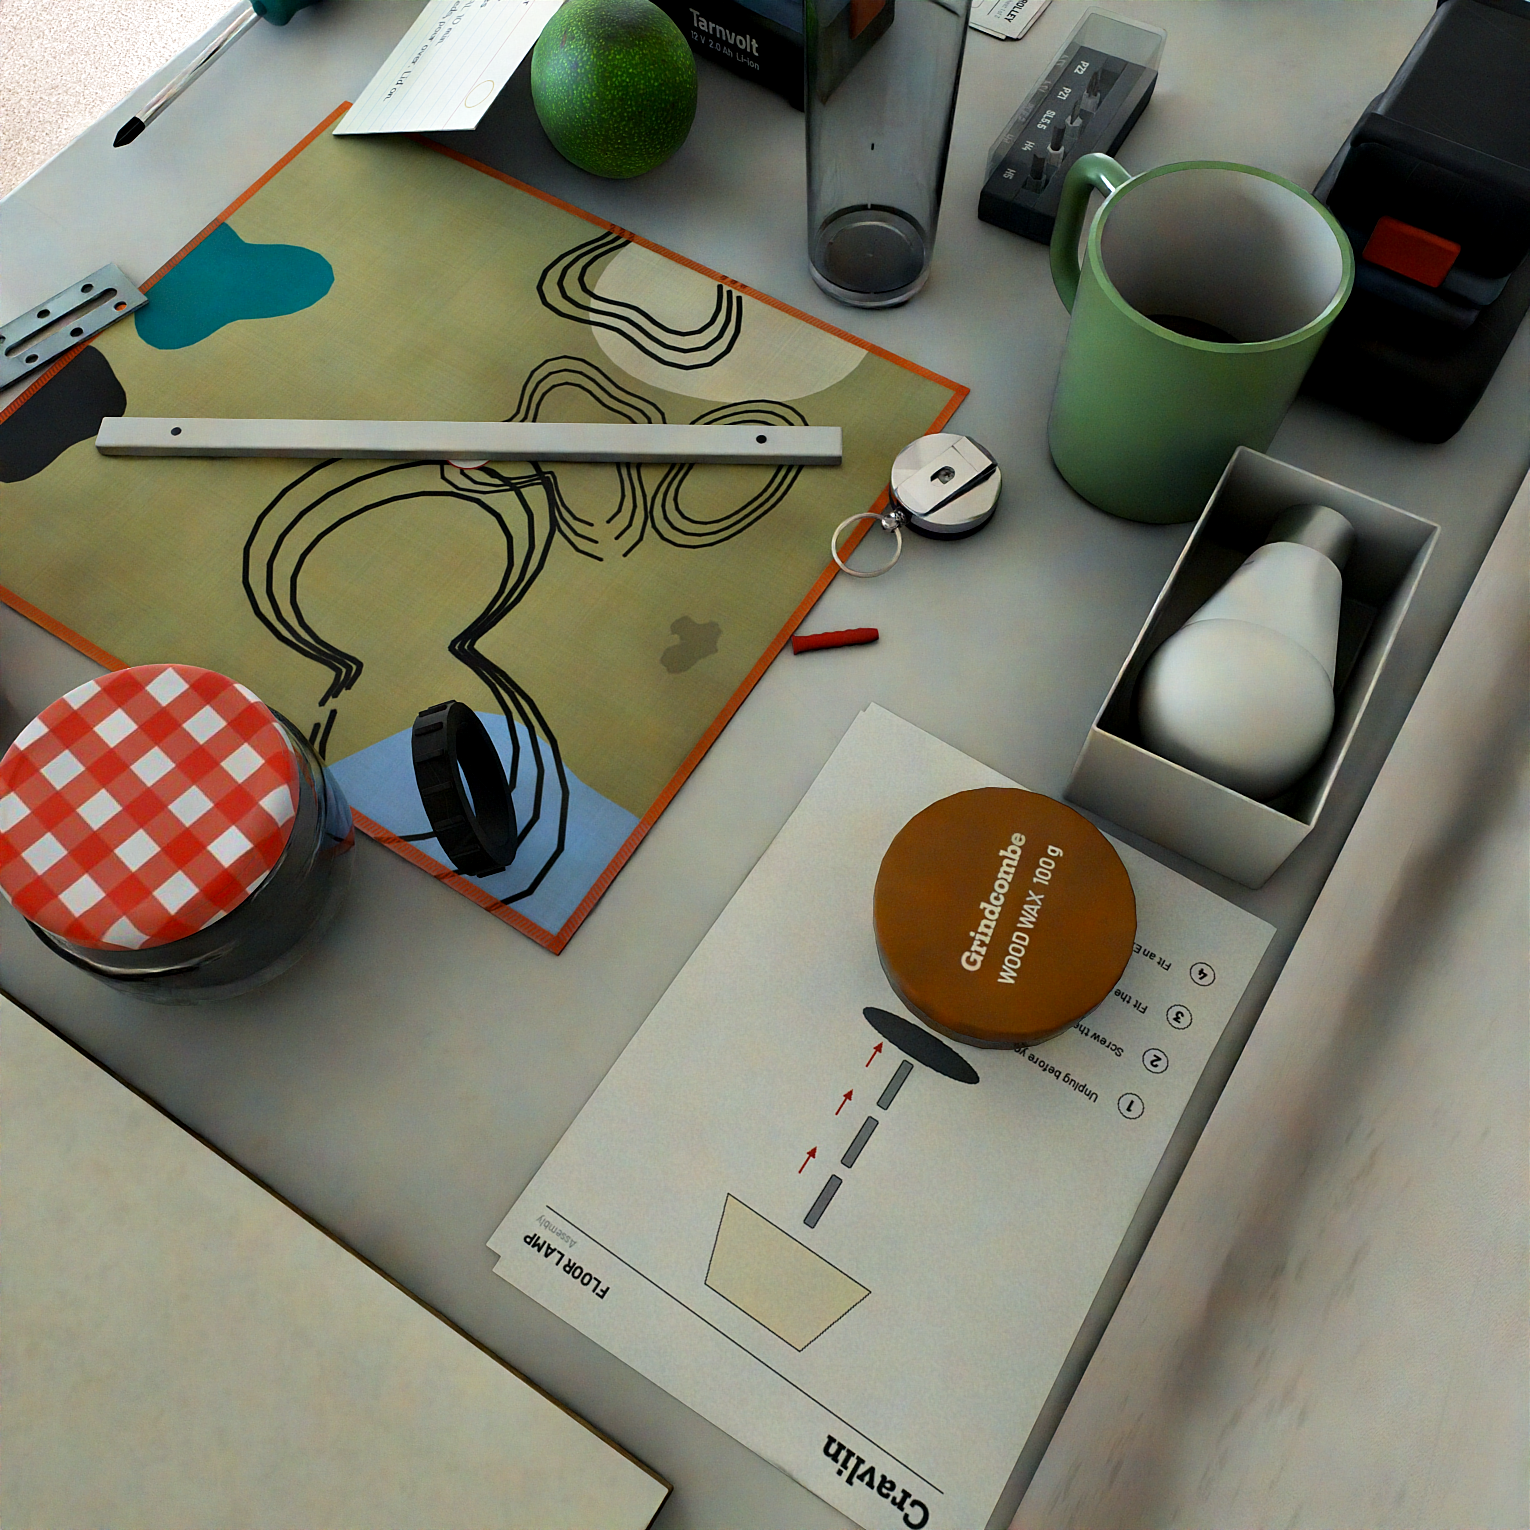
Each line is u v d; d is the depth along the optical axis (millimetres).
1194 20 604
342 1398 352
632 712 455
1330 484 431
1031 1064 401
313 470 503
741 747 450
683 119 517
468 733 423
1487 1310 232
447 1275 380
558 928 422
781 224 555
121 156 581
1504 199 420
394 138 580
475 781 433
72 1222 373
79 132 1640
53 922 356
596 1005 413
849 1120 395
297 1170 393
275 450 500
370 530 490
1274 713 384
